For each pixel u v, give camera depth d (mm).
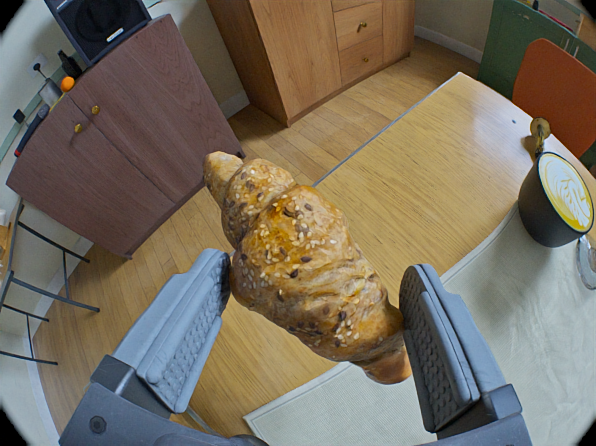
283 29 818
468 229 180
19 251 769
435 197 200
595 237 129
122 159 767
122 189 846
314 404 144
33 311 994
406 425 121
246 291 93
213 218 1132
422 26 1584
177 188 1069
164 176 974
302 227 93
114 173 774
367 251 192
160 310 65
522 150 201
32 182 479
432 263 176
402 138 237
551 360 102
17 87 377
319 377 153
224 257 106
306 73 1080
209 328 87
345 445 123
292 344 170
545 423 72
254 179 108
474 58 1410
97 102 549
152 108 731
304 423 137
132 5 441
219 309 100
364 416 132
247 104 1506
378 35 1146
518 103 497
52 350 939
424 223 192
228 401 154
